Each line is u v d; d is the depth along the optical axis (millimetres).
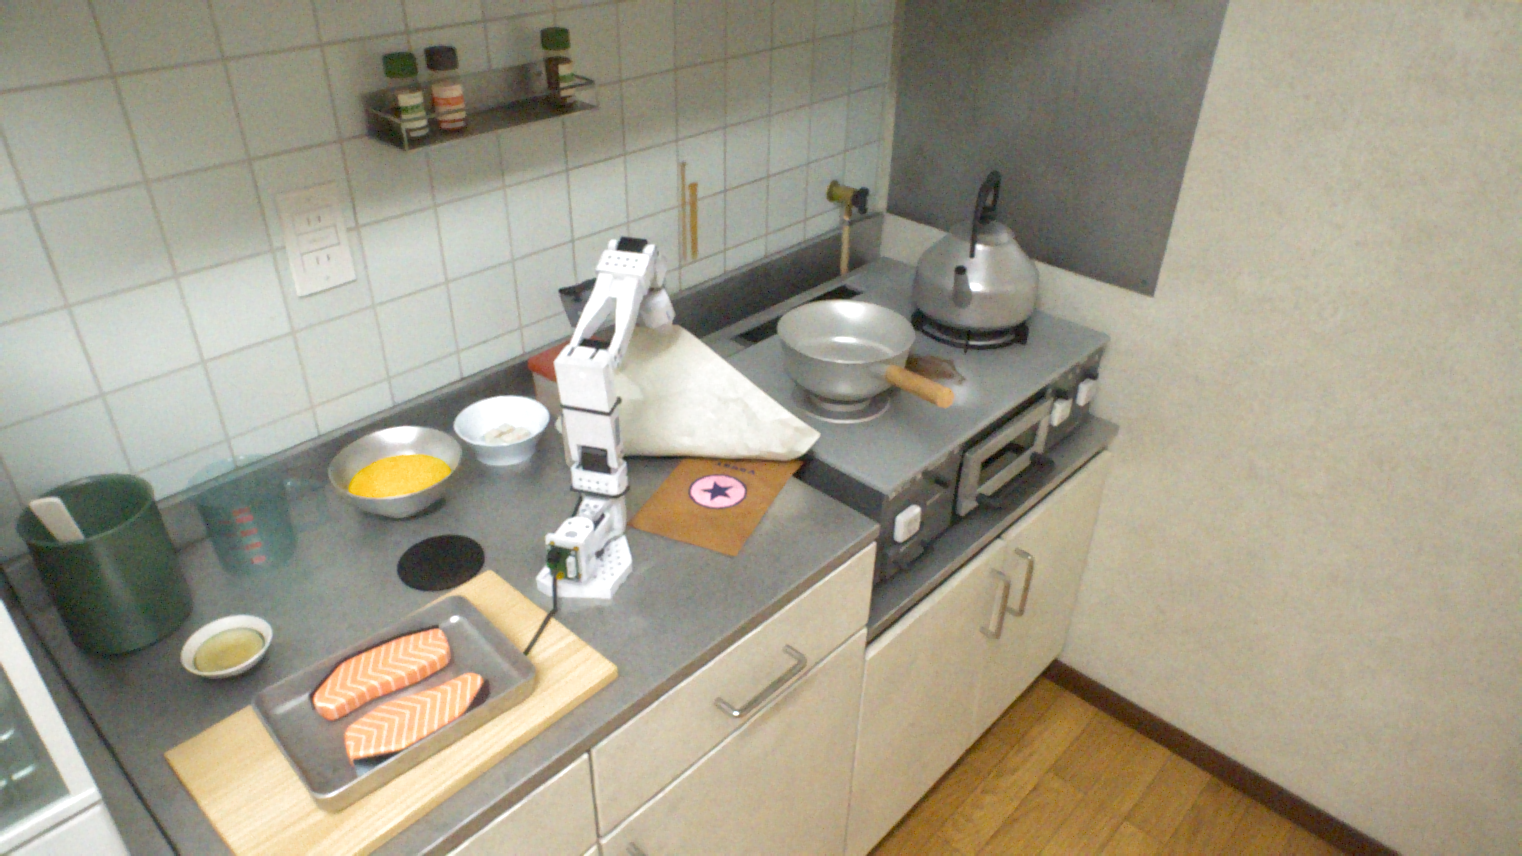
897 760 1545
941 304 1532
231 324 1088
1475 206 1254
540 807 906
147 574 967
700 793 1119
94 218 953
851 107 1730
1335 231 1375
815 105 1658
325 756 866
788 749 1243
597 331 1469
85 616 953
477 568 1101
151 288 1014
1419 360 1364
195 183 1007
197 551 1123
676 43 1392
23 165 897
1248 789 1819
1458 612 1454
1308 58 1318
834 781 1392
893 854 1713
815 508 1212
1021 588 1666
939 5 1653
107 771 848
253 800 831
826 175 1751
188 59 960
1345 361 1430
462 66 1170
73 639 980
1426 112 1252
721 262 1636
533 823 908
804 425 1237
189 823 830
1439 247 1297
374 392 1251
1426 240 1304
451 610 1006
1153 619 1829
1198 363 1583
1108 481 1783
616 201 1422
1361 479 1477
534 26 1220
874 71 1739
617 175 1405
